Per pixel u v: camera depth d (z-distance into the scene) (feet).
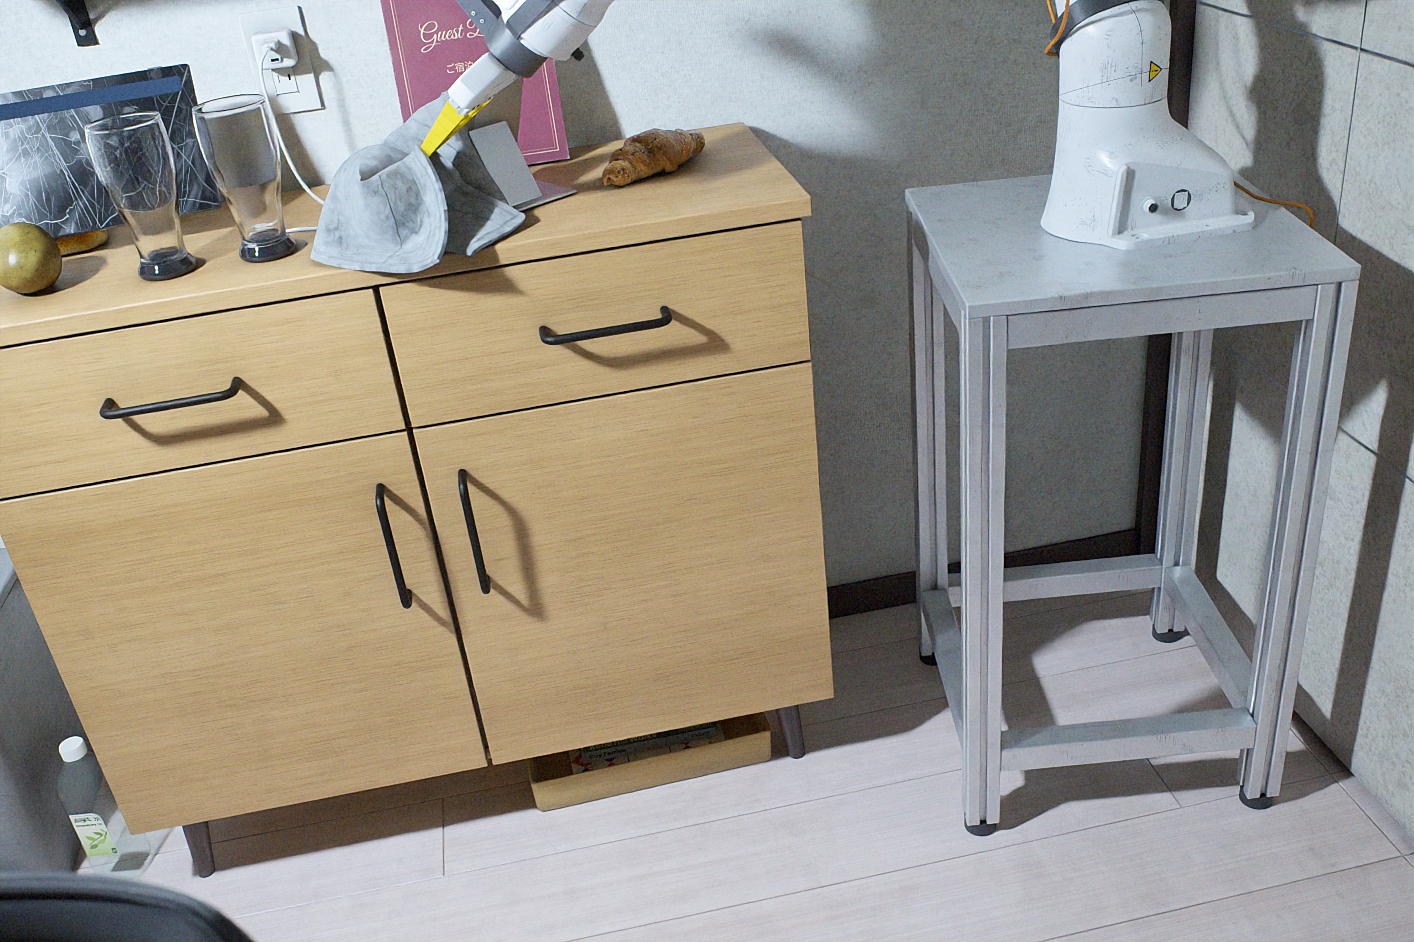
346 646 4.924
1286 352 5.263
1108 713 5.860
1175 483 5.809
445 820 5.694
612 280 4.432
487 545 4.829
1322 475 4.479
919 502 5.832
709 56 5.286
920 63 5.456
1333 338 4.241
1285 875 4.943
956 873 5.132
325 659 4.934
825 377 6.075
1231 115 5.347
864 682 6.235
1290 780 5.376
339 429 4.506
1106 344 6.267
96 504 4.472
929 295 5.371
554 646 5.096
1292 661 4.876
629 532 4.913
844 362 6.056
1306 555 4.641
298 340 4.330
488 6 4.007
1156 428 6.458
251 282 4.221
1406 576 4.739
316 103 5.074
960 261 4.479
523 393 4.568
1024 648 6.335
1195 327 4.204
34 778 5.374
